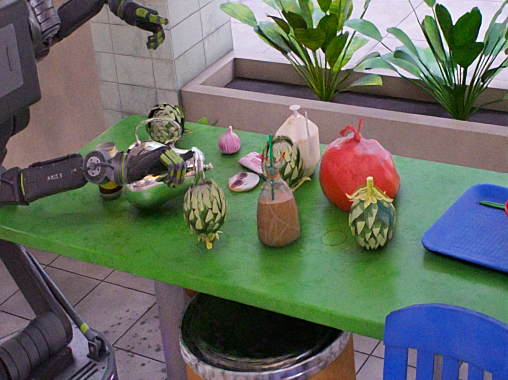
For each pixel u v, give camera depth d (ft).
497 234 8.085
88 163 8.491
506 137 11.526
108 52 14.316
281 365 7.791
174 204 9.264
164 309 9.980
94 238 8.963
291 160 8.760
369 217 7.992
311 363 7.768
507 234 8.065
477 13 11.883
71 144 15.791
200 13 14.132
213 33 14.427
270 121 13.245
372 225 7.994
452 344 6.917
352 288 7.795
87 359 10.821
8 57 9.590
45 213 9.467
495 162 11.697
